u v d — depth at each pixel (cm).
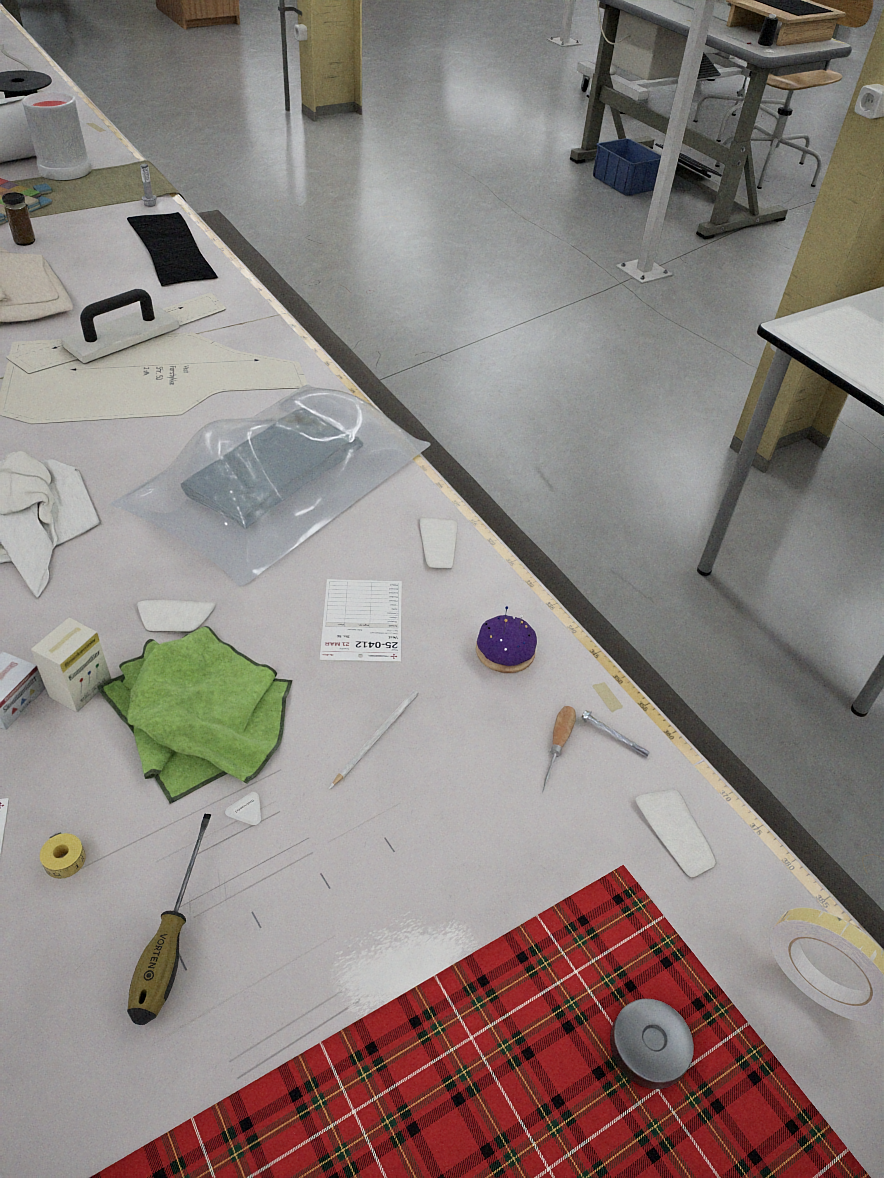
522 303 375.6
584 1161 79.9
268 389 161.2
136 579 126.6
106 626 120.2
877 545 280.6
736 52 381.9
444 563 131.7
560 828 103.1
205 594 125.3
